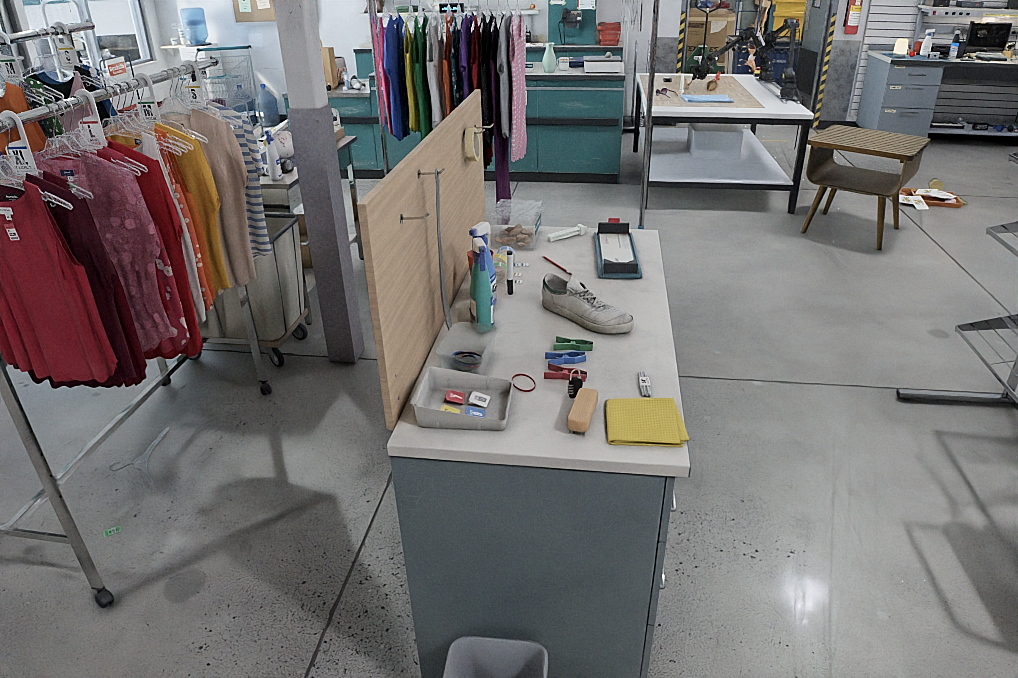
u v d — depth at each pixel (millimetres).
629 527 1466
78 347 1874
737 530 2363
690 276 4203
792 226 4930
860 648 1939
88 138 2001
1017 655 1889
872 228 4878
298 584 2194
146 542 2358
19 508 2507
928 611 2039
